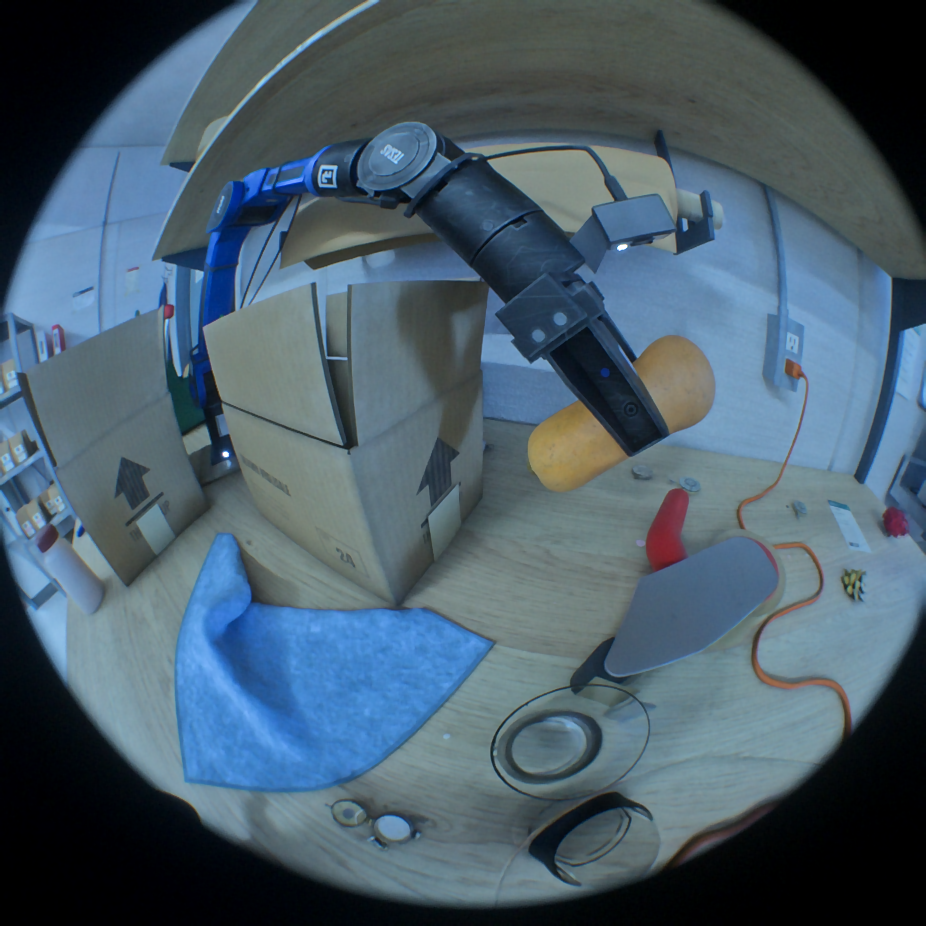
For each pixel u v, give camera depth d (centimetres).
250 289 64.1
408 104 18.9
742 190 18.9
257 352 14.1
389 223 24.5
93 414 7.5
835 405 22.5
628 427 14.8
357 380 13.3
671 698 9.0
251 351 14.4
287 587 19.4
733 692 6.4
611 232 11.6
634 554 23.5
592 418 15.9
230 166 17.1
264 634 13.6
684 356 13.5
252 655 11.3
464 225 13.5
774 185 12.1
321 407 13.2
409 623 17.6
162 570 14.1
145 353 14.4
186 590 13.9
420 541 21.7
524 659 15.4
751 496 27.0
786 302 22.8
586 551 24.7
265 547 23.1
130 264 59.8
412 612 18.7
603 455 15.8
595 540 25.9
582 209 18.9
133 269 65.2
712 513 26.2
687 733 5.4
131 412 13.5
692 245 21.6
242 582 15.4
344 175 13.7
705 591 12.7
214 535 22.3
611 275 37.4
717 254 28.2
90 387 6.7
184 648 7.5
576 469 16.2
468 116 23.9
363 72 9.5
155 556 14.9
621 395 14.2
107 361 8.7
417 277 47.8
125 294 66.7
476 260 14.8
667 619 11.8
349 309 11.7
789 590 11.6
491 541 26.7
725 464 35.0
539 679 13.7
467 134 30.2
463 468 26.7
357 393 13.5
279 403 15.2
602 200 17.9
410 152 11.4
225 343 16.1
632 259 35.1
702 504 28.0
